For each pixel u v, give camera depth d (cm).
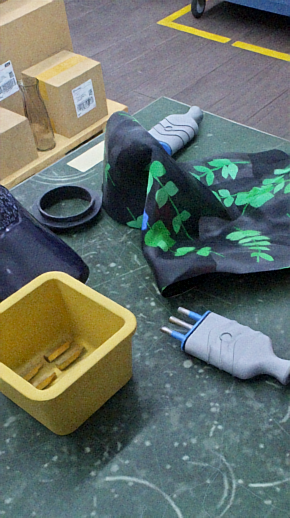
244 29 267.3
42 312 30.7
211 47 257.6
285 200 38.9
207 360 30.7
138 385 30.9
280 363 29.7
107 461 27.9
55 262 33.2
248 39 260.5
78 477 27.4
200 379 30.9
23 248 32.3
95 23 280.6
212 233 38.1
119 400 30.3
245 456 27.7
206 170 42.7
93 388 27.8
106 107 193.4
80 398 27.3
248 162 42.9
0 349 29.6
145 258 35.1
